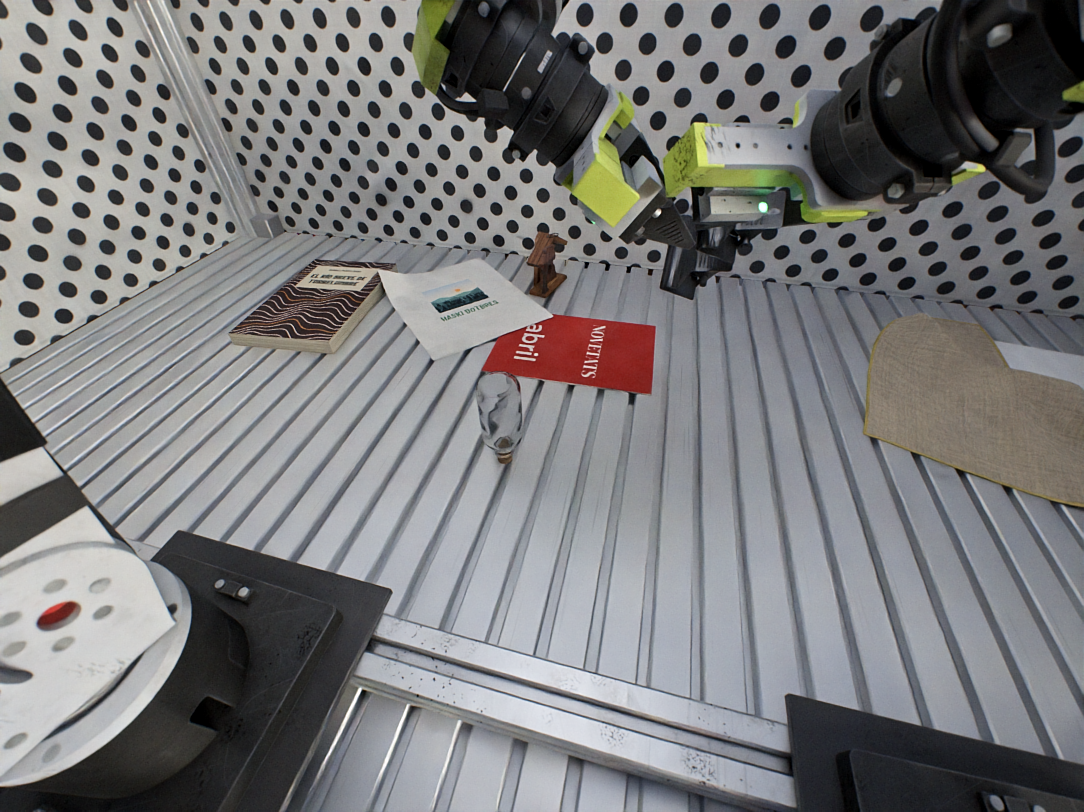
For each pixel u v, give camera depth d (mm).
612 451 443
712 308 640
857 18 472
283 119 711
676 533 376
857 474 419
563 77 253
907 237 606
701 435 459
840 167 207
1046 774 219
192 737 211
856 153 193
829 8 473
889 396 497
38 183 552
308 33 616
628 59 549
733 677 296
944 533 372
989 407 456
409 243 815
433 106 643
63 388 524
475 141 663
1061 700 281
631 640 314
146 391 518
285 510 400
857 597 334
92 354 574
